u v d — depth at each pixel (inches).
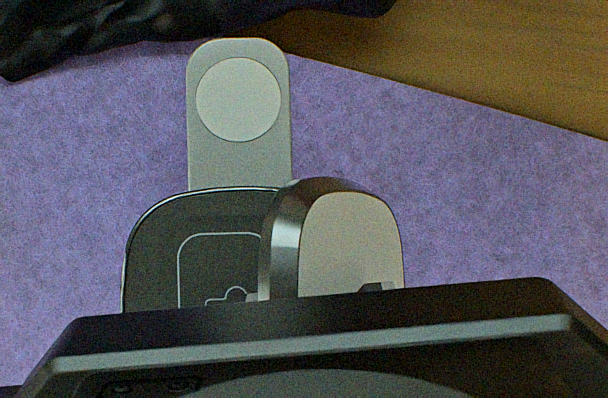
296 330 7.52
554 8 13.60
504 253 13.62
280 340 7.40
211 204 11.60
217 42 11.73
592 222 13.57
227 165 11.78
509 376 6.57
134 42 13.42
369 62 13.70
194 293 11.66
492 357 6.89
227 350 7.42
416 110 13.58
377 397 4.76
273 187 11.57
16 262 13.79
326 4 12.60
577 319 7.19
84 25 13.29
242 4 12.85
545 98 13.65
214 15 13.10
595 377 7.23
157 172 13.70
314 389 4.84
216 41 11.73
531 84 13.65
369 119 13.60
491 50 13.65
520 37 13.63
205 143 11.78
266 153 11.77
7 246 13.79
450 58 13.67
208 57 11.74
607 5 13.58
